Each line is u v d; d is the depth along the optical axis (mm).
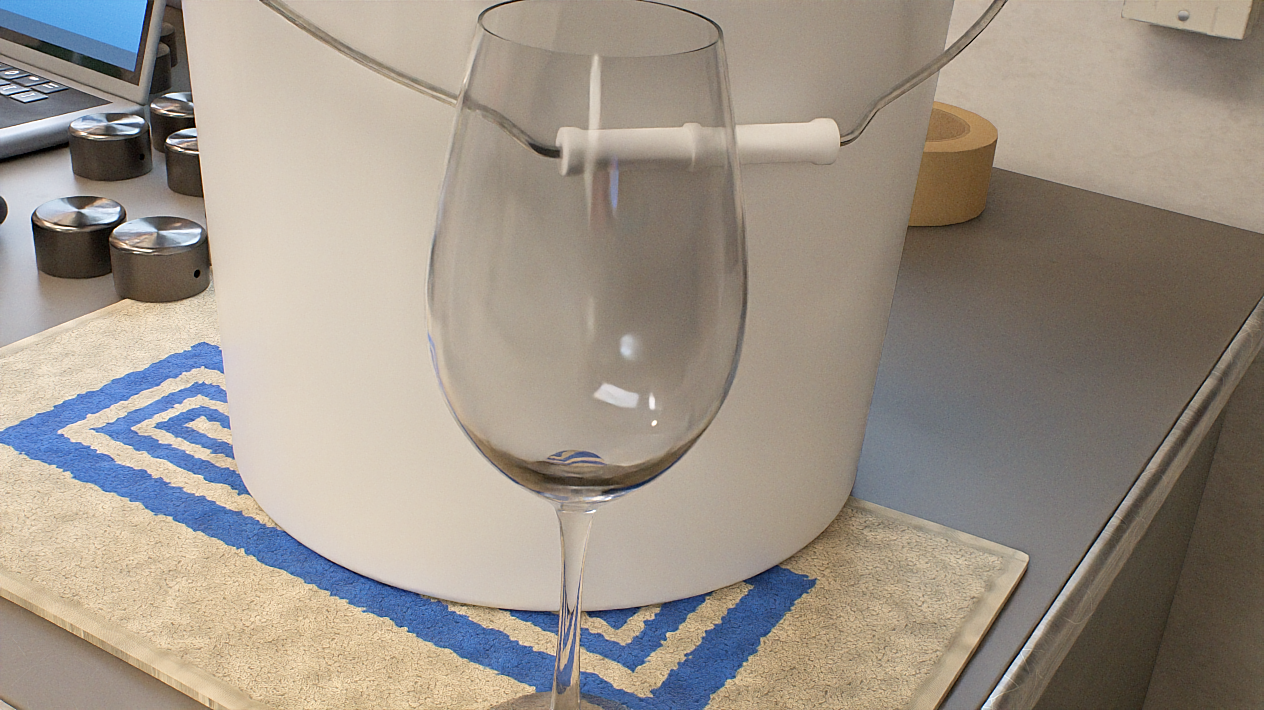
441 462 480
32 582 506
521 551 493
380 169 436
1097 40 941
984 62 987
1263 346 951
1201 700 1063
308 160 448
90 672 472
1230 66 903
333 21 421
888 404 676
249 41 446
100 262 739
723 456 493
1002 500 607
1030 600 544
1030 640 526
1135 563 789
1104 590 593
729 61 420
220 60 463
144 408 617
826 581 539
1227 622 1031
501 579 499
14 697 459
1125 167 960
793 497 527
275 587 513
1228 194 930
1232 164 922
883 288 526
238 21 446
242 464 557
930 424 662
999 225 896
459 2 405
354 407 483
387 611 505
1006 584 545
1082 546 580
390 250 448
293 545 536
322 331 476
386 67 404
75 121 866
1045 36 959
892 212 505
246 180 474
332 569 524
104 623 489
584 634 501
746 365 478
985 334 753
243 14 443
